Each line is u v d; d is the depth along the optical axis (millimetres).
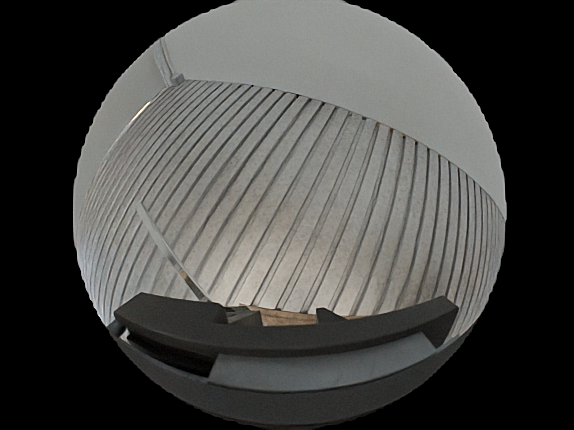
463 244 266
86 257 267
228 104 405
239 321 53
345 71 301
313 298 254
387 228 286
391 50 208
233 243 284
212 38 307
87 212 315
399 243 286
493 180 256
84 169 294
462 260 255
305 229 289
